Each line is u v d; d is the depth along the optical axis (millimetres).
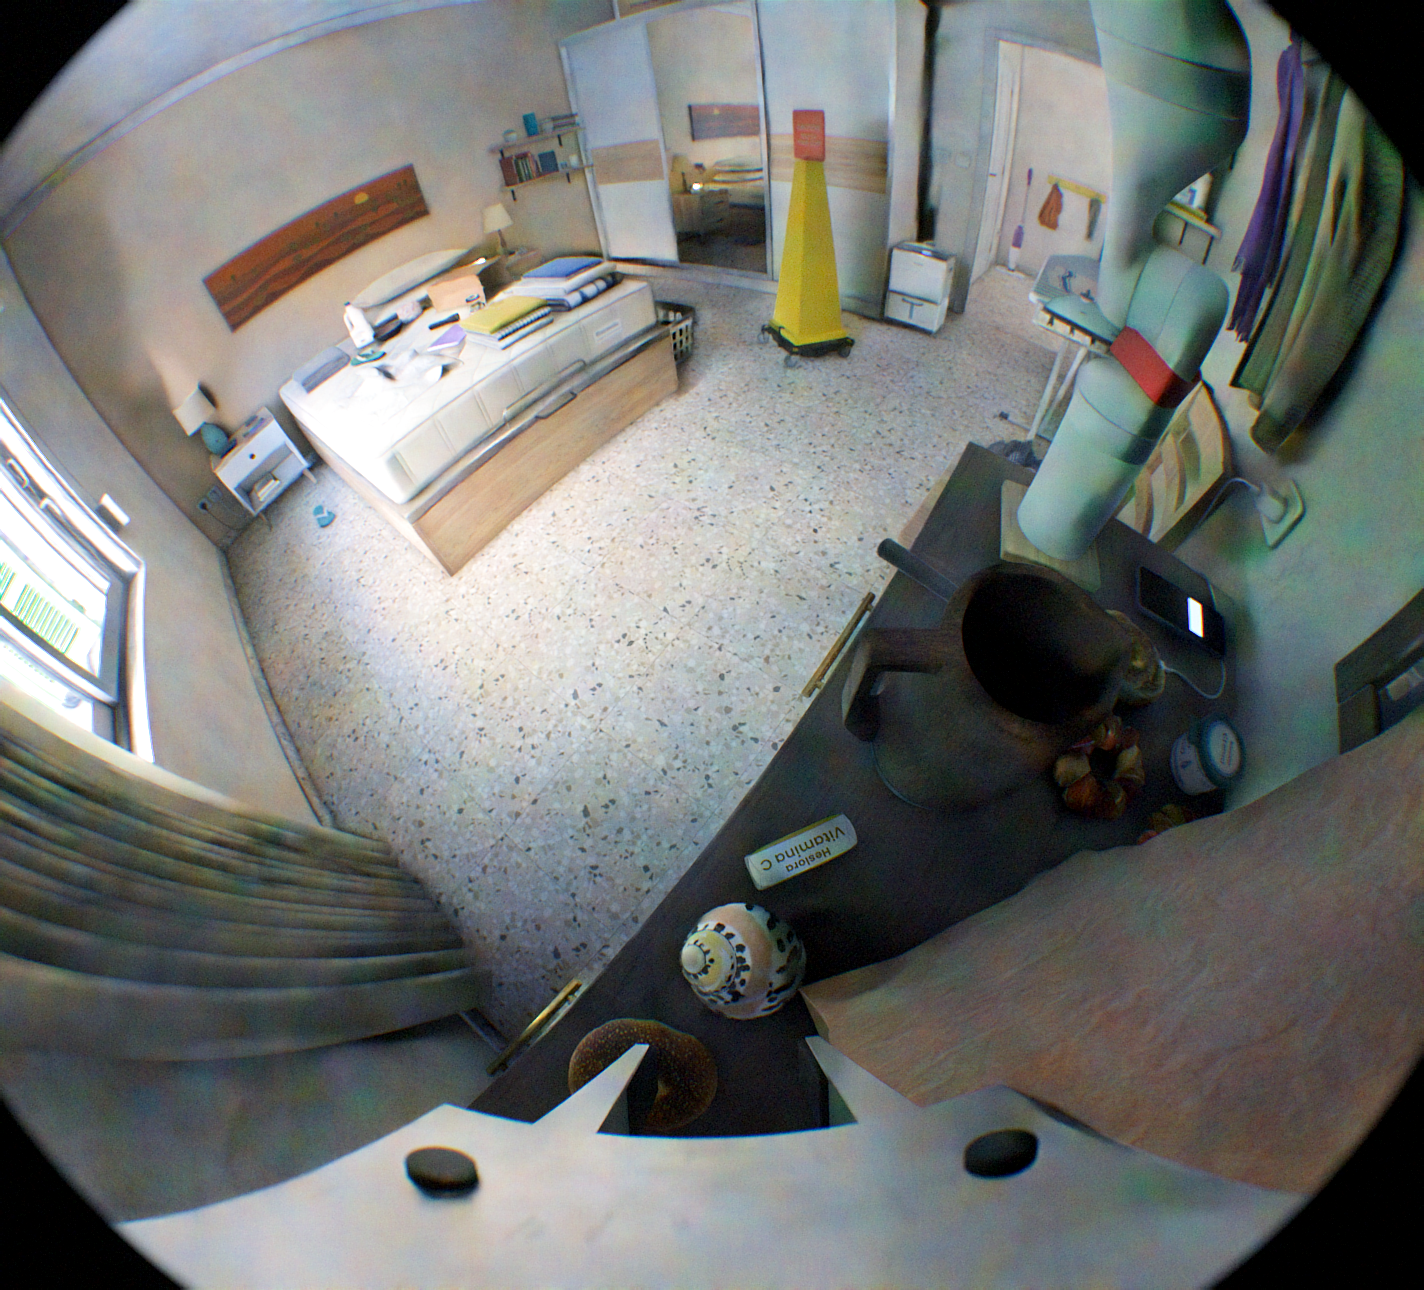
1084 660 225
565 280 1497
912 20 883
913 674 263
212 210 938
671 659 1393
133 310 886
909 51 1052
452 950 889
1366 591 137
